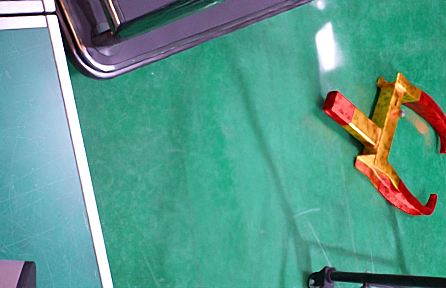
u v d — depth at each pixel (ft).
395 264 7.412
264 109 6.330
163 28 4.479
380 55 7.562
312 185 6.664
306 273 6.504
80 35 4.079
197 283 5.657
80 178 2.185
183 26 4.589
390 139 7.145
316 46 6.879
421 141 7.932
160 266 5.434
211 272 5.762
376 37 7.542
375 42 7.523
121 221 5.237
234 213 5.984
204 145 5.831
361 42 7.361
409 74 7.892
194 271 5.647
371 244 7.175
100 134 5.184
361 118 6.888
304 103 6.691
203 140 5.829
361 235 7.082
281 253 6.313
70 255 2.138
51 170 2.121
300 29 6.746
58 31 2.176
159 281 5.415
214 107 5.940
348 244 6.936
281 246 6.321
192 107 5.782
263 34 6.406
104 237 5.130
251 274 6.051
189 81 5.785
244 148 6.127
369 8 7.505
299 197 6.532
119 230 5.219
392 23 7.761
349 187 7.024
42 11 2.152
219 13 4.808
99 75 4.182
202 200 5.766
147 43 4.387
